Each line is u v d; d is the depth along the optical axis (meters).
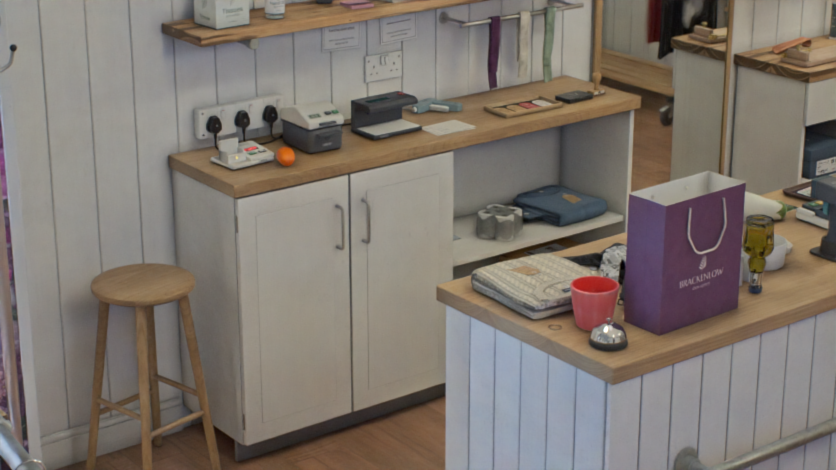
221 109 5.196
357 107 5.326
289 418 5.227
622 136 5.856
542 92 5.838
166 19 5.041
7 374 3.457
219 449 5.323
